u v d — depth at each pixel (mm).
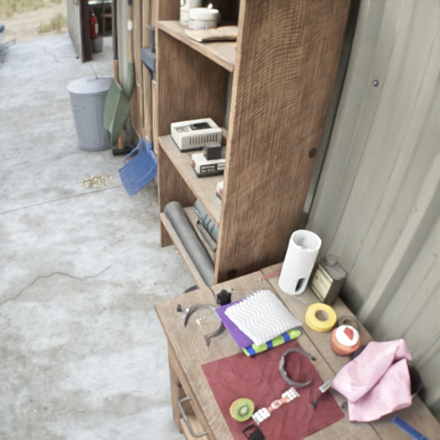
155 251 2304
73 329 1814
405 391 699
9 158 3050
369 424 733
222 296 965
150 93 2240
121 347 1766
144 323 1891
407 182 767
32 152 3147
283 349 888
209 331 918
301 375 833
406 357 787
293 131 894
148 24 1946
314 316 951
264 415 746
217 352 872
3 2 14759
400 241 786
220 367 840
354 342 841
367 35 724
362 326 954
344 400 783
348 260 1022
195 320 941
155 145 2451
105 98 2914
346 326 882
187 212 1644
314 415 753
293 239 981
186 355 859
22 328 1772
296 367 850
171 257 2278
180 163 1240
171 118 1359
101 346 1757
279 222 1098
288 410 762
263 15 663
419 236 746
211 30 906
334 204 1027
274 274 1077
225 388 798
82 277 2091
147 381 1638
